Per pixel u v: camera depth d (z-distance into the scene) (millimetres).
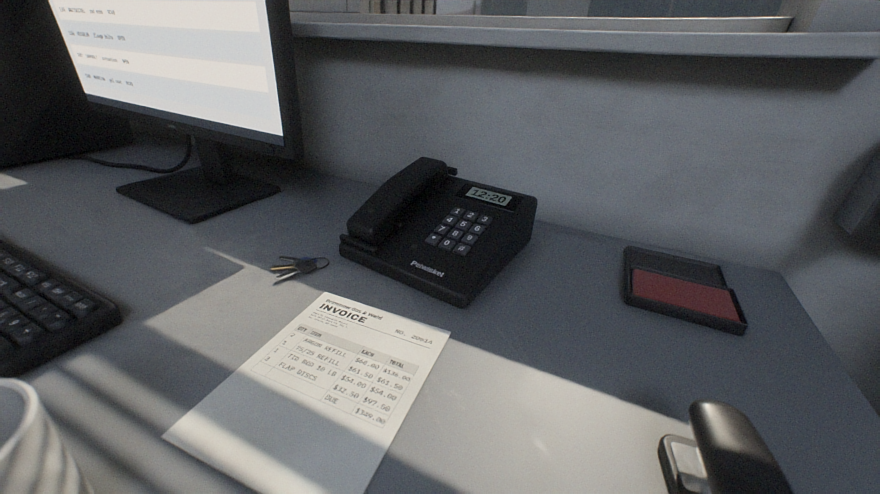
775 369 350
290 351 345
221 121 530
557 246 545
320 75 712
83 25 613
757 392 326
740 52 404
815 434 293
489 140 619
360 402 300
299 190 699
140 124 1032
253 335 364
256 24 429
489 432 283
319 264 480
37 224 545
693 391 324
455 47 583
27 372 317
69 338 335
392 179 516
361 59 661
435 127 651
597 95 524
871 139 428
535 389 320
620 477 257
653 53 438
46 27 733
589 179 574
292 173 781
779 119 453
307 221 587
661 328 394
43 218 562
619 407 307
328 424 282
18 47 707
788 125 451
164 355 337
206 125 552
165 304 399
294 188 707
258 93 471
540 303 426
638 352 362
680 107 489
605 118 532
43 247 490
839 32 373
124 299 404
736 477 203
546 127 571
